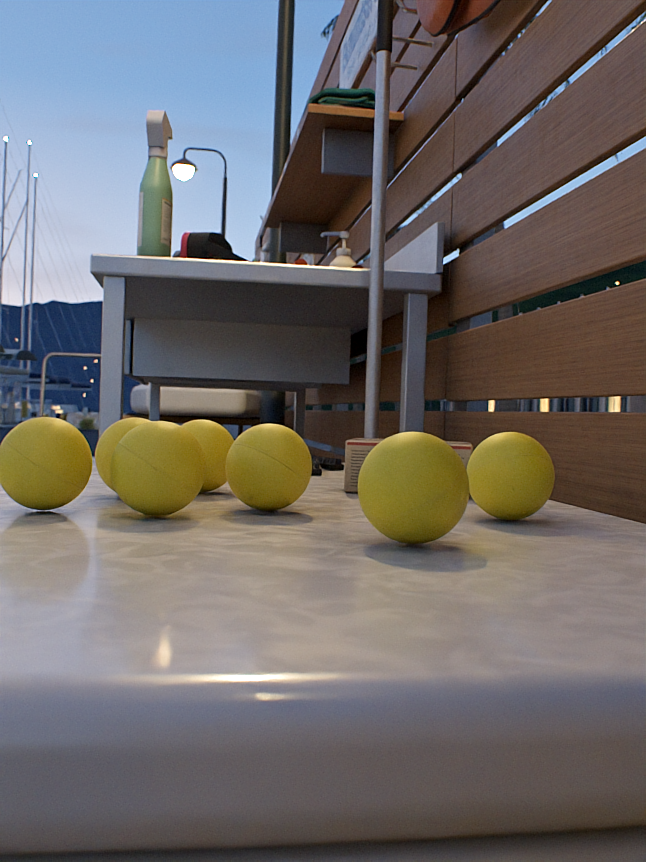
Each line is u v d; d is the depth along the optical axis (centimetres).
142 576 38.2
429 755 23.8
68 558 42.0
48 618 30.0
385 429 201.1
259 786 23.1
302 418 313.5
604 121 95.4
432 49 169.0
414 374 151.2
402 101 193.4
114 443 68.5
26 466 57.3
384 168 141.5
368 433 142.4
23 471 57.3
